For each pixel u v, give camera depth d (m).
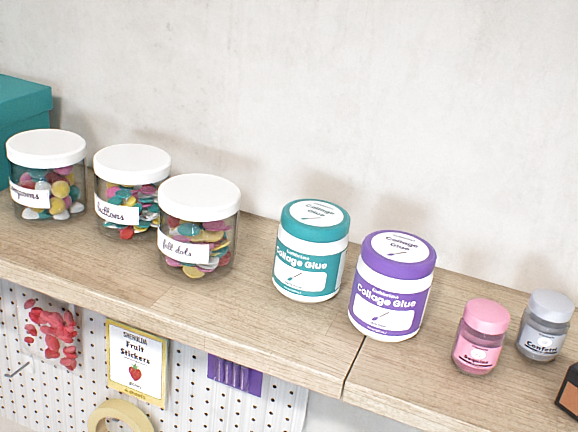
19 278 0.649
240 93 0.740
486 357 0.555
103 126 0.833
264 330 0.595
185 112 0.778
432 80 0.653
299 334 0.596
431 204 0.709
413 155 0.693
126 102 0.804
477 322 0.546
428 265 0.566
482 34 0.618
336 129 0.714
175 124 0.791
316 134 0.726
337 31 0.669
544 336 0.579
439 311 0.655
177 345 0.917
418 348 0.598
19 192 0.696
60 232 0.708
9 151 0.681
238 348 0.577
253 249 0.723
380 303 0.577
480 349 0.552
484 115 0.648
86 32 0.784
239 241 0.735
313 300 0.636
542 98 0.621
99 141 0.846
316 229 0.599
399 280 0.566
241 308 0.622
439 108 0.662
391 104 0.679
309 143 0.734
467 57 0.631
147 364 0.903
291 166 0.755
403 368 0.570
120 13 0.755
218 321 0.600
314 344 0.586
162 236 0.640
